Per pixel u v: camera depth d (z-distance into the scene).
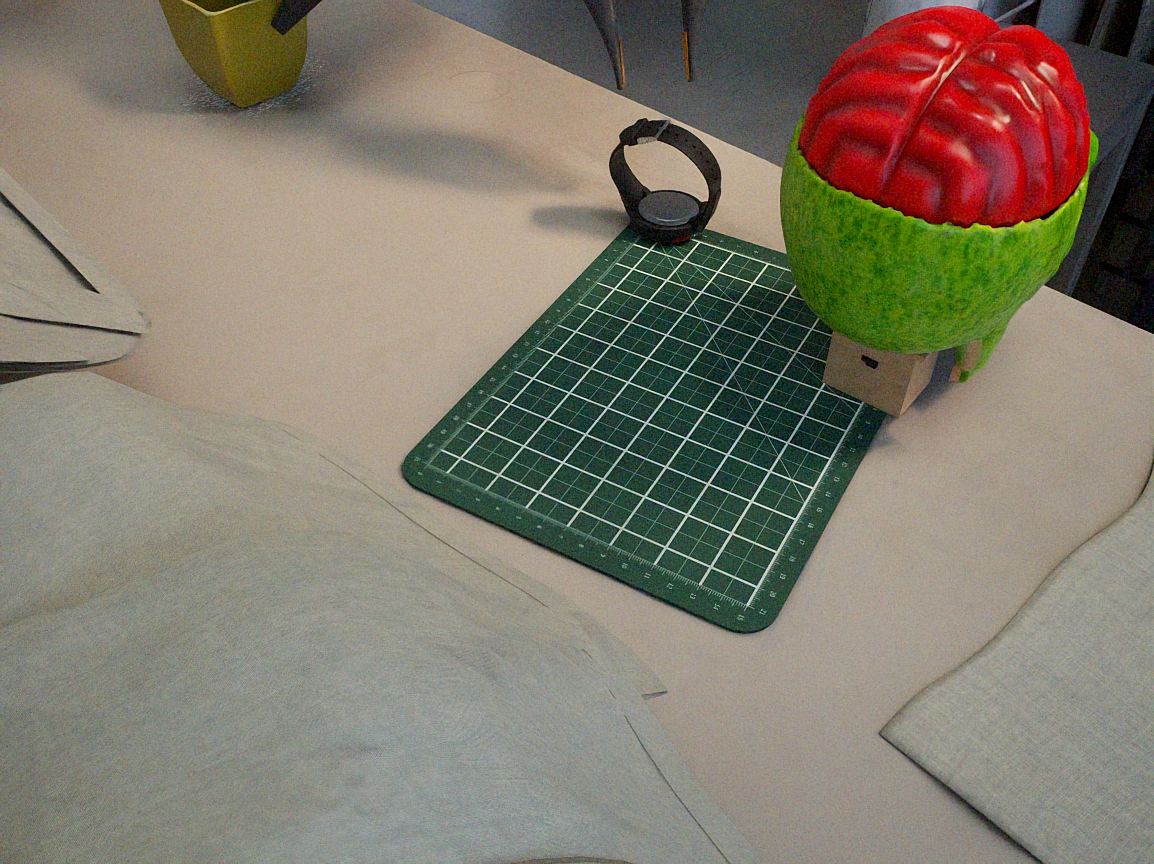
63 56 0.941
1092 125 0.990
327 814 0.231
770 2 1.182
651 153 0.825
